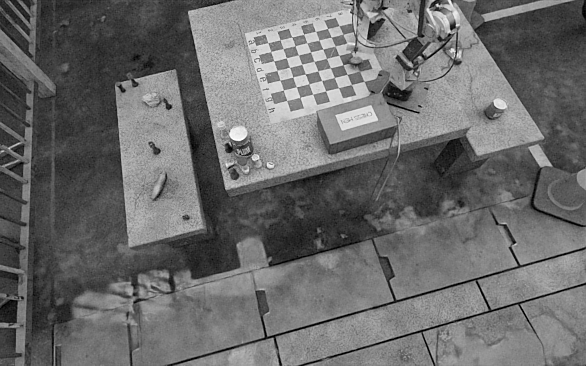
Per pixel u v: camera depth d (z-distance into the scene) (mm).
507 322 1583
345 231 1787
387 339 1583
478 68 1611
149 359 1604
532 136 1461
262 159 1159
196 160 1996
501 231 1766
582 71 2089
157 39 2378
